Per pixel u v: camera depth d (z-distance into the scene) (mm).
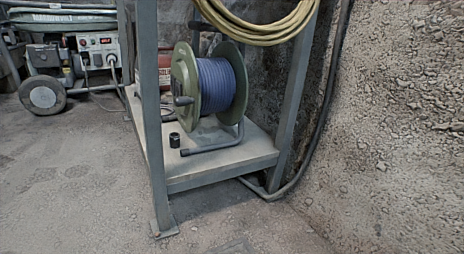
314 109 697
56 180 783
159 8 2633
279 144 704
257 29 384
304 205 727
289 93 626
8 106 1319
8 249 545
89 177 817
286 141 695
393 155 493
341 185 615
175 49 679
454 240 410
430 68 402
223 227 679
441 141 415
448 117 397
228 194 807
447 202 415
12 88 1518
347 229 595
